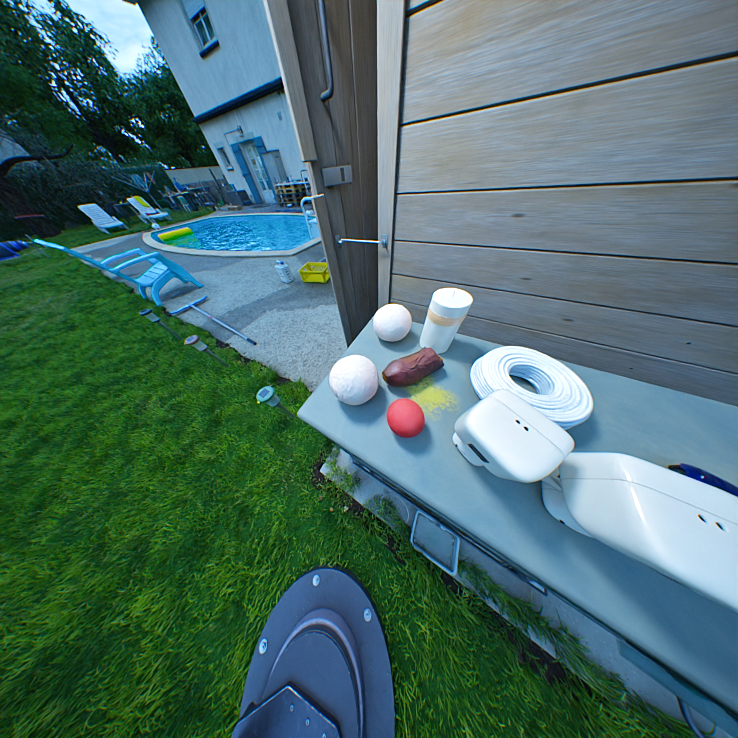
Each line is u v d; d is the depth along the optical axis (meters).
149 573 0.681
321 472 0.864
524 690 0.484
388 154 0.429
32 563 0.746
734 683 0.145
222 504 0.812
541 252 0.427
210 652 0.567
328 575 0.622
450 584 0.609
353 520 0.745
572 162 0.321
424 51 0.315
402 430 0.255
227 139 7.752
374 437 0.299
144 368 1.501
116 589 0.663
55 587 0.694
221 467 0.930
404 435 0.259
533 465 0.155
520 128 0.322
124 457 1.011
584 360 0.555
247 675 0.512
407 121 0.384
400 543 0.682
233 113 6.870
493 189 0.394
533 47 0.269
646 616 0.168
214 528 0.768
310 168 0.485
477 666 0.503
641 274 0.374
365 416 0.325
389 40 0.319
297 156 6.839
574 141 0.306
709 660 0.152
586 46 0.251
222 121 7.300
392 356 0.417
